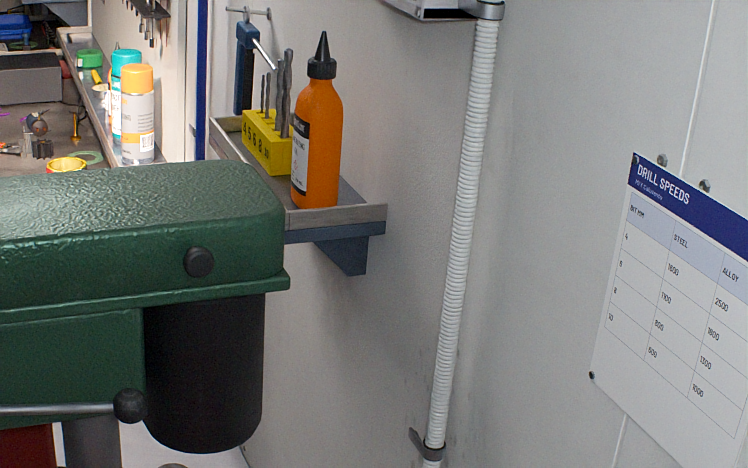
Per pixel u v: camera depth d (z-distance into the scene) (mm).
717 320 565
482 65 754
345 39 1071
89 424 932
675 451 612
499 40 771
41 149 2762
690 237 581
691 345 589
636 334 641
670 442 616
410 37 920
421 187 932
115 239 809
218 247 851
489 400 849
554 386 748
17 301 797
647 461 647
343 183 1100
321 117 972
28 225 803
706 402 580
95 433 938
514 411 810
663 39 588
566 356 729
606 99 650
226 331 909
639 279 632
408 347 998
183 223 833
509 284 798
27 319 808
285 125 1094
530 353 777
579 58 673
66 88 3408
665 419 619
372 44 1004
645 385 636
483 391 857
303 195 1010
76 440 940
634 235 633
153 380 938
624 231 642
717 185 560
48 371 853
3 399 847
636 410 648
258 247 867
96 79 2419
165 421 950
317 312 1252
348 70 1072
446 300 847
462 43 827
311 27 1167
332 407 1237
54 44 3586
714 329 568
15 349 831
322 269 1217
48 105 3221
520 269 779
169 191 891
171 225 828
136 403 834
